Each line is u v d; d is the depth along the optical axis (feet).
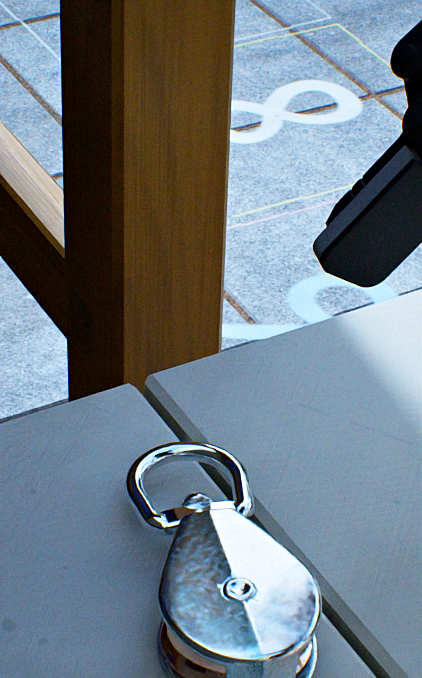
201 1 1.819
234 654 1.335
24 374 4.449
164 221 1.966
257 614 1.369
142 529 1.546
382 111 5.582
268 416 1.674
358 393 1.706
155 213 1.952
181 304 2.051
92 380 2.140
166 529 1.492
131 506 1.570
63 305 2.383
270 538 1.443
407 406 1.692
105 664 1.416
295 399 1.696
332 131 5.469
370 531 1.550
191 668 1.386
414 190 1.383
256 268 4.854
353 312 1.813
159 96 1.863
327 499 1.583
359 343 1.771
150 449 1.571
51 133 5.412
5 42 5.899
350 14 6.136
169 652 1.404
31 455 1.621
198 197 1.971
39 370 4.464
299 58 5.859
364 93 5.679
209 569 1.410
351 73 5.788
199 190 1.966
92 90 1.885
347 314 1.810
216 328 2.101
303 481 1.601
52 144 5.359
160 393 1.704
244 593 1.386
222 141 1.942
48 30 5.976
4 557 1.512
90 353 2.120
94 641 1.436
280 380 1.719
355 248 1.411
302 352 1.756
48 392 4.394
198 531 1.447
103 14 1.803
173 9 1.807
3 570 1.499
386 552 1.529
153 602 1.475
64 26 1.905
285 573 1.410
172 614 1.369
